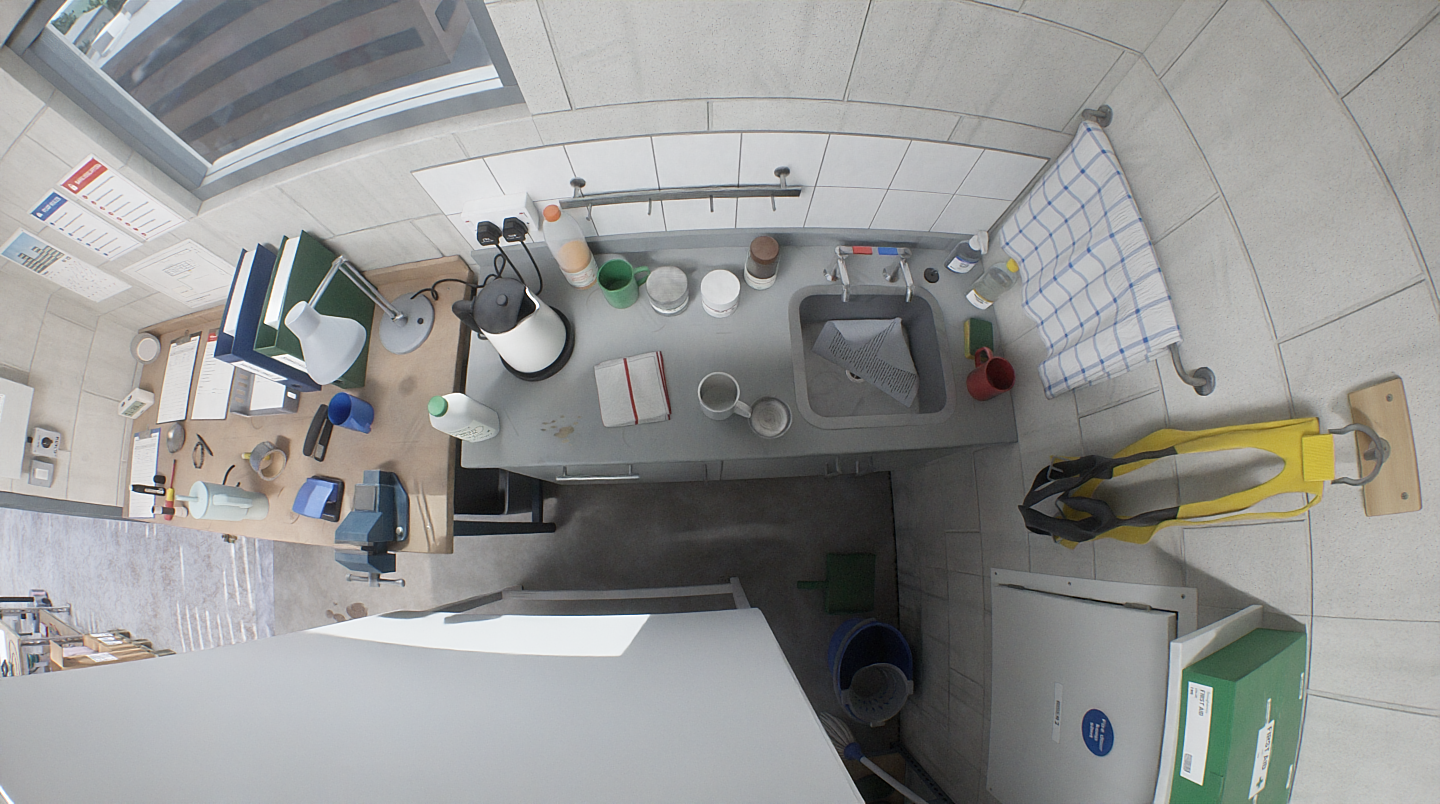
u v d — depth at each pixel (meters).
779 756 0.344
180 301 0.989
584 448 1.018
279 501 0.997
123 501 1.014
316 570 1.812
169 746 0.204
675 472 1.431
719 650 0.710
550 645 0.767
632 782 0.312
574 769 0.331
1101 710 0.628
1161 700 0.496
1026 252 0.826
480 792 0.279
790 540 1.851
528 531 1.568
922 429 1.021
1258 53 0.274
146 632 1.678
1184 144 0.451
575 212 0.963
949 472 1.385
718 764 0.339
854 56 0.597
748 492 1.893
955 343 1.065
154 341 1.077
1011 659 0.955
